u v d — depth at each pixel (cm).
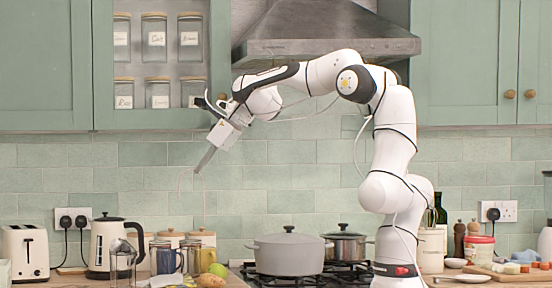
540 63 288.6
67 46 279.1
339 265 303.5
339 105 317.9
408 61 286.4
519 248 326.1
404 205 217.8
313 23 275.5
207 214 318.1
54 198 314.4
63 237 315.6
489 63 287.6
